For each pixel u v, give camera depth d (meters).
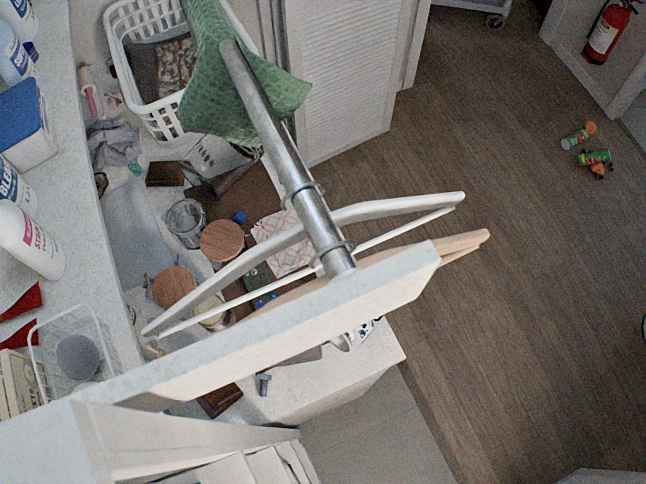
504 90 2.525
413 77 2.438
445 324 2.001
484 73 2.573
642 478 1.232
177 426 0.304
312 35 1.521
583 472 1.628
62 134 0.830
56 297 0.700
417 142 2.368
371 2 1.519
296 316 0.318
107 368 0.657
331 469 1.763
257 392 1.021
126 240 1.162
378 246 2.143
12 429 0.163
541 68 2.612
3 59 0.746
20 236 0.584
